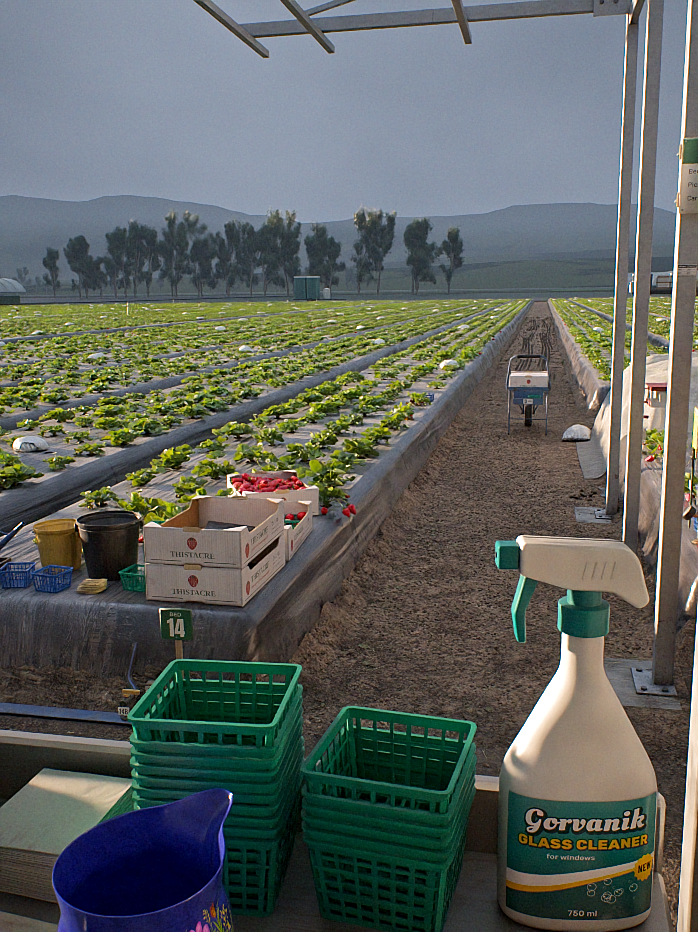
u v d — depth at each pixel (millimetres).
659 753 2542
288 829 667
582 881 604
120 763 763
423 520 5152
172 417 6929
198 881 556
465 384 10497
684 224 2688
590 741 595
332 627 3444
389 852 600
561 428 8457
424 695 2922
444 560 4384
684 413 2789
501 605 3754
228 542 2881
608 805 594
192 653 2865
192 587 2940
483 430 8386
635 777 596
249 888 630
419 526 5029
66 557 3280
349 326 25150
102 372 11061
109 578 3187
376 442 6016
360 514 4439
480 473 6450
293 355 13986
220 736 607
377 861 608
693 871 719
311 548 3634
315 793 611
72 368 12095
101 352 15212
